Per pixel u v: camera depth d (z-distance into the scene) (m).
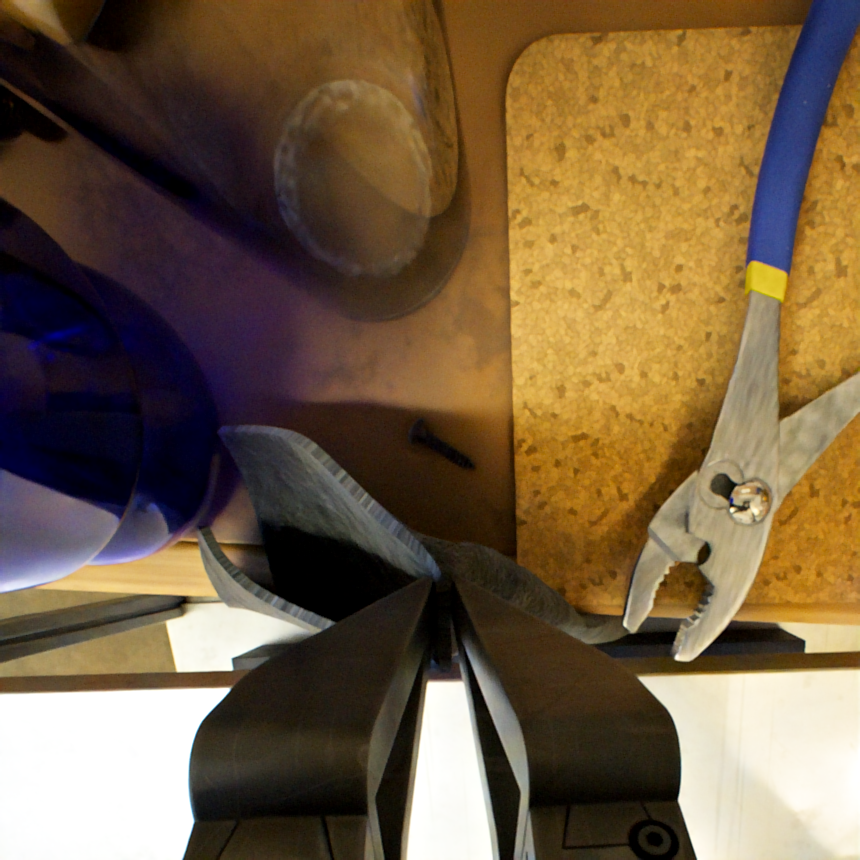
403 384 0.189
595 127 0.166
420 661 0.125
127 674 0.400
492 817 0.110
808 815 0.365
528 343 0.183
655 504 0.195
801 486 0.192
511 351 0.186
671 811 0.078
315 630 0.170
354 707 0.077
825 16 0.149
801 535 0.197
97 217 0.178
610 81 0.163
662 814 0.077
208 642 0.984
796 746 0.352
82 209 0.178
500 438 0.193
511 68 0.165
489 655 0.095
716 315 0.179
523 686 0.085
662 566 0.190
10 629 0.665
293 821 0.072
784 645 0.860
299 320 0.185
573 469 0.193
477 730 0.119
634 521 0.197
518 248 0.175
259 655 0.895
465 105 0.168
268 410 0.193
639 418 0.188
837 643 0.958
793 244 0.165
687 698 0.345
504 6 0.162
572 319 0.180
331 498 0.180
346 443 0.195
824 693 0.342
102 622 0.808
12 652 0.667
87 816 0.378
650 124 0.166
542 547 0.200
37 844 0.385
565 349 0.183
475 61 0.165
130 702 0.355
